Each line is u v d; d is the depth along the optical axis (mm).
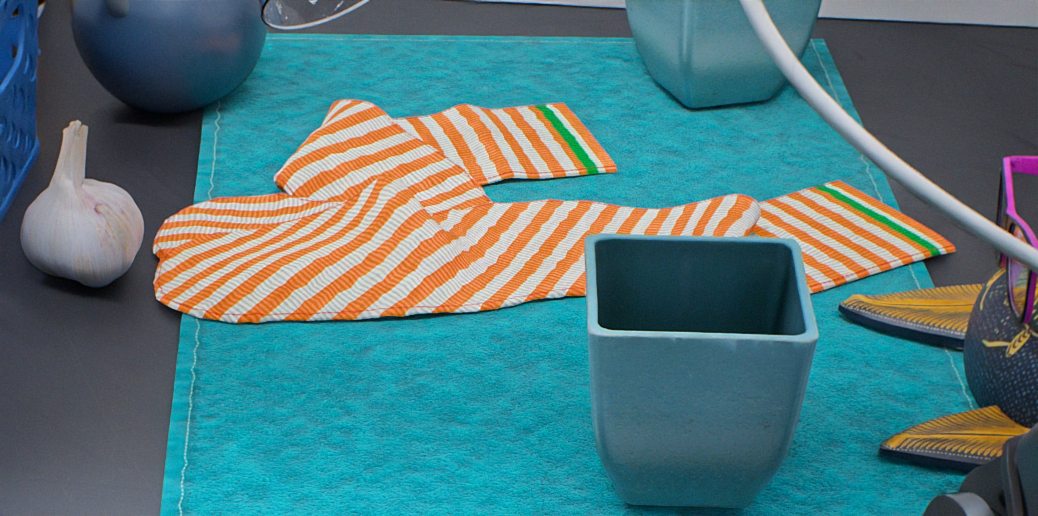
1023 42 1474
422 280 1156
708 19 1317
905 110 1384
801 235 1227
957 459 1039
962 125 1368
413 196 1192
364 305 1147
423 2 1507
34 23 1260
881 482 1037
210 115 1343
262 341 1127
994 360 1075
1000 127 1367
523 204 1250
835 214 1249
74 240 1151
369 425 1066
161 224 1237
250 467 1033
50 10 1478
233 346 1123
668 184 1284
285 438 1054
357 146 1273
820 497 1025
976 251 1235
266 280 1151
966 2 1490
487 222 1224
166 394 1092
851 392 1102
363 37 1445
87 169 1290
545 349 1128
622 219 1236
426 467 1037
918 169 1317
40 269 1174
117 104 1363
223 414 1070
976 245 1241
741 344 950
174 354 1123
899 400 1096
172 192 1269
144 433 1063
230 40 1306
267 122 1337
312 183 1245
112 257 1153
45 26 1456
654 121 1352
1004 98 1402
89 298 1168
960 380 1113
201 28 1295
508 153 1294
